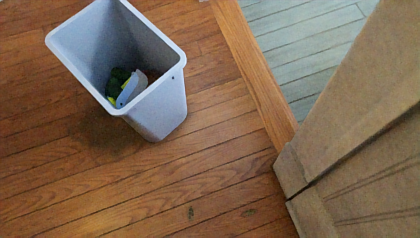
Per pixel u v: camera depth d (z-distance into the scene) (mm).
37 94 1347
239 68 1354
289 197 1091
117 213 1144
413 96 360
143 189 1173
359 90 472
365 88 455
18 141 1268
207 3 1500
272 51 1382
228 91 1315
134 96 1059
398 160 465
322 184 808
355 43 437
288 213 1119
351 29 1407
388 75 399
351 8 1450
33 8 1529
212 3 1494
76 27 980
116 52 1175
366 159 552
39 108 1321
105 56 1149
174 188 1169
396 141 454
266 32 1421
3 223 1150
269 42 1400
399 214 513
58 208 1160
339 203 742
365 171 570
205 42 1416
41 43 1449
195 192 1160
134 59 1270
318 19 1435
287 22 1437
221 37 1422
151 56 1143
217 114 1276
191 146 1228
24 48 1442
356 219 681
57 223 1140
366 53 426
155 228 1118
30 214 1157
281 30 1421
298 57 1364
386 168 502
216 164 1197
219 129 1251
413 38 341
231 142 1228
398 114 395
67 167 1218
